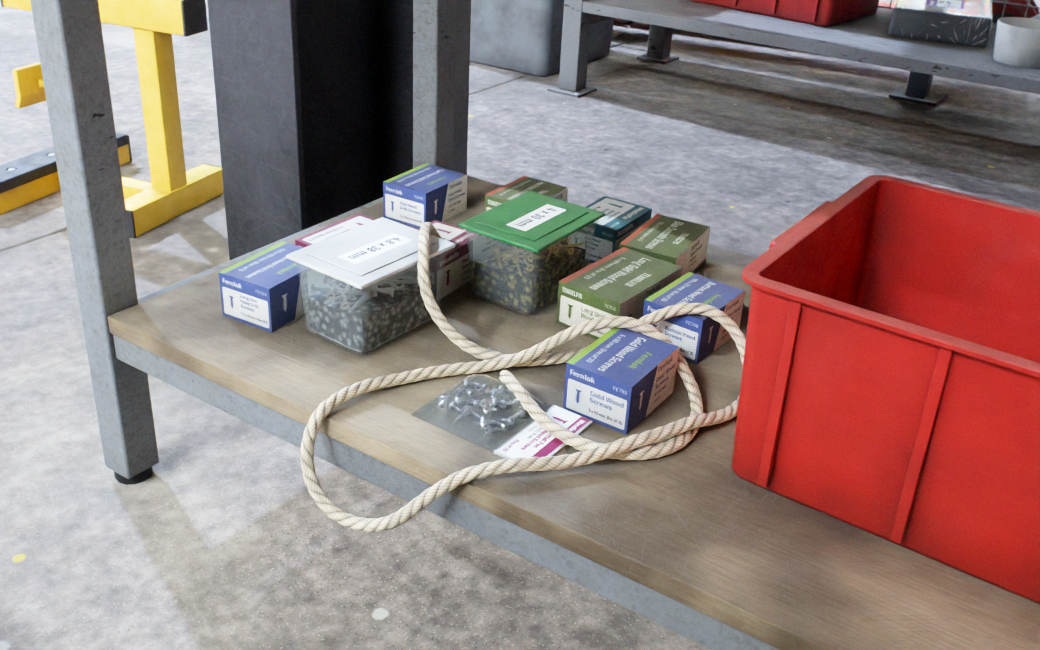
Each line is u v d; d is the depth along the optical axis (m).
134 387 1.033
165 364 0.956
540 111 2.377
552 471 0.794
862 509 0.738
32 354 1.300
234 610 0.924
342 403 0.864
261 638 0.896
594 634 0.921
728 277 1.128
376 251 0.944
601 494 0.771
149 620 0.908
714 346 0.975
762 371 0.745
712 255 1.180
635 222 1.148
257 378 0.892
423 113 1.333
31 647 0.874
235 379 0.896
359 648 0.892
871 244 0.945
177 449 1.136
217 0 1.308
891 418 0.697
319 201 1.491
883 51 2.098
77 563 0.968
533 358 0.920
